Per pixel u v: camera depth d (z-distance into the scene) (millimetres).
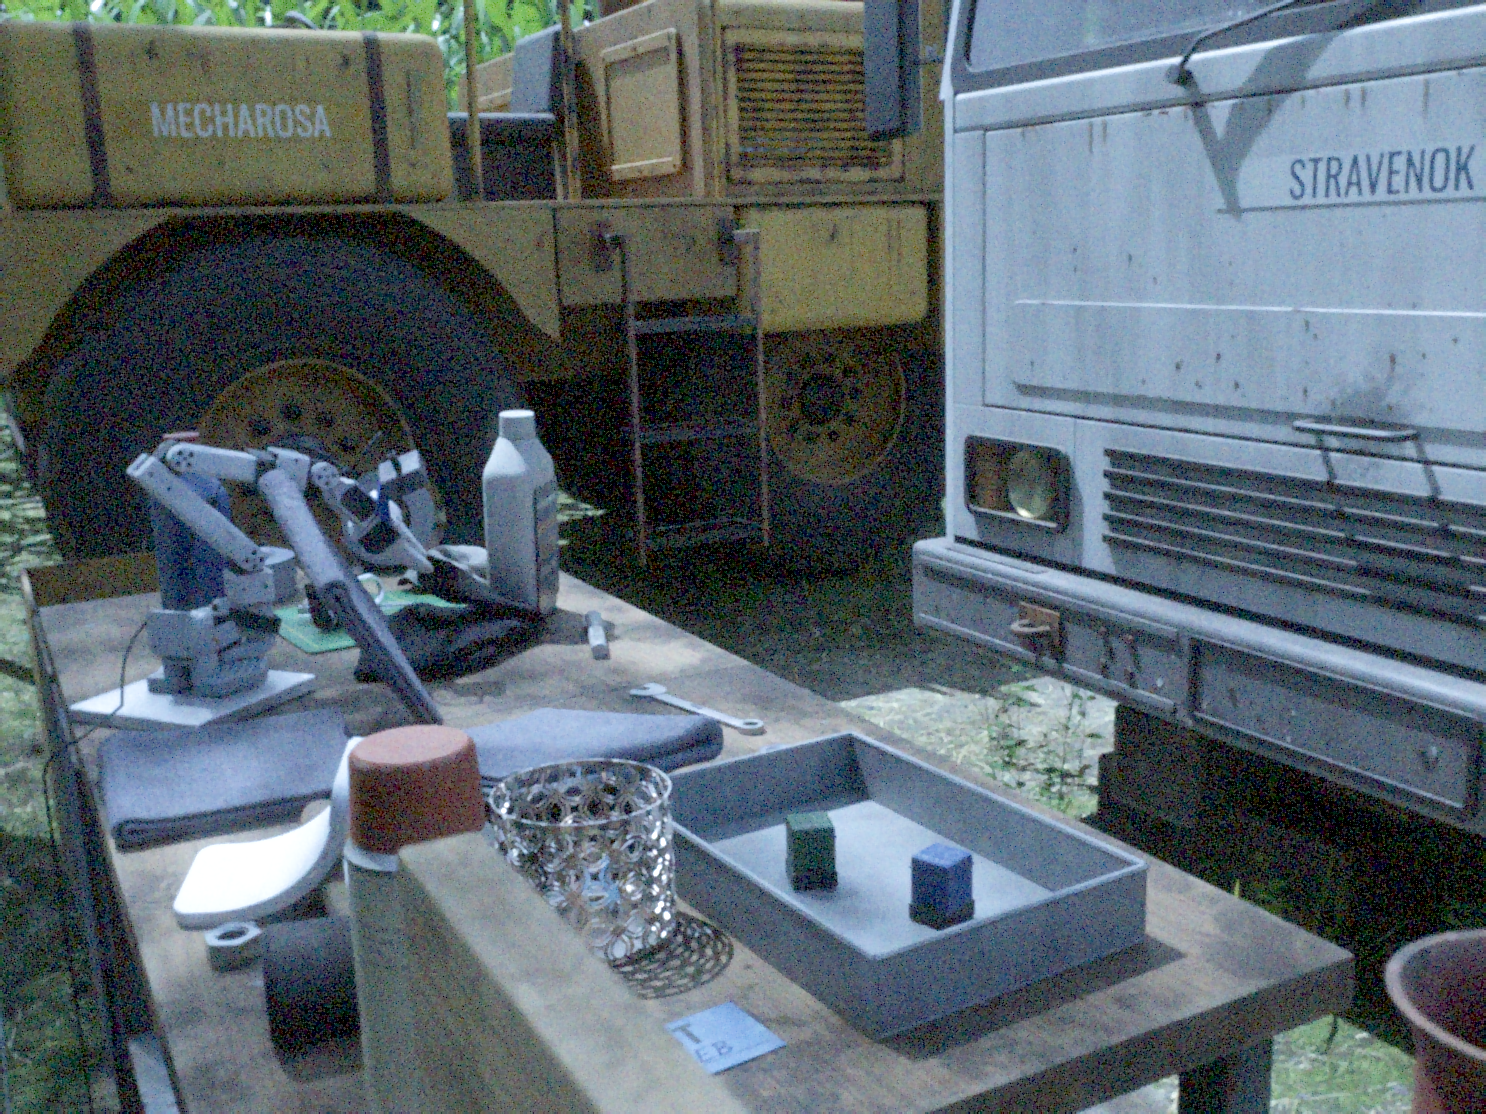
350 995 776
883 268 4805
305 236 3992
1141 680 2596
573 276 4294
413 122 4033
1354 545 2215
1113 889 851
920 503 5637
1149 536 2616
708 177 4573
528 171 5279
